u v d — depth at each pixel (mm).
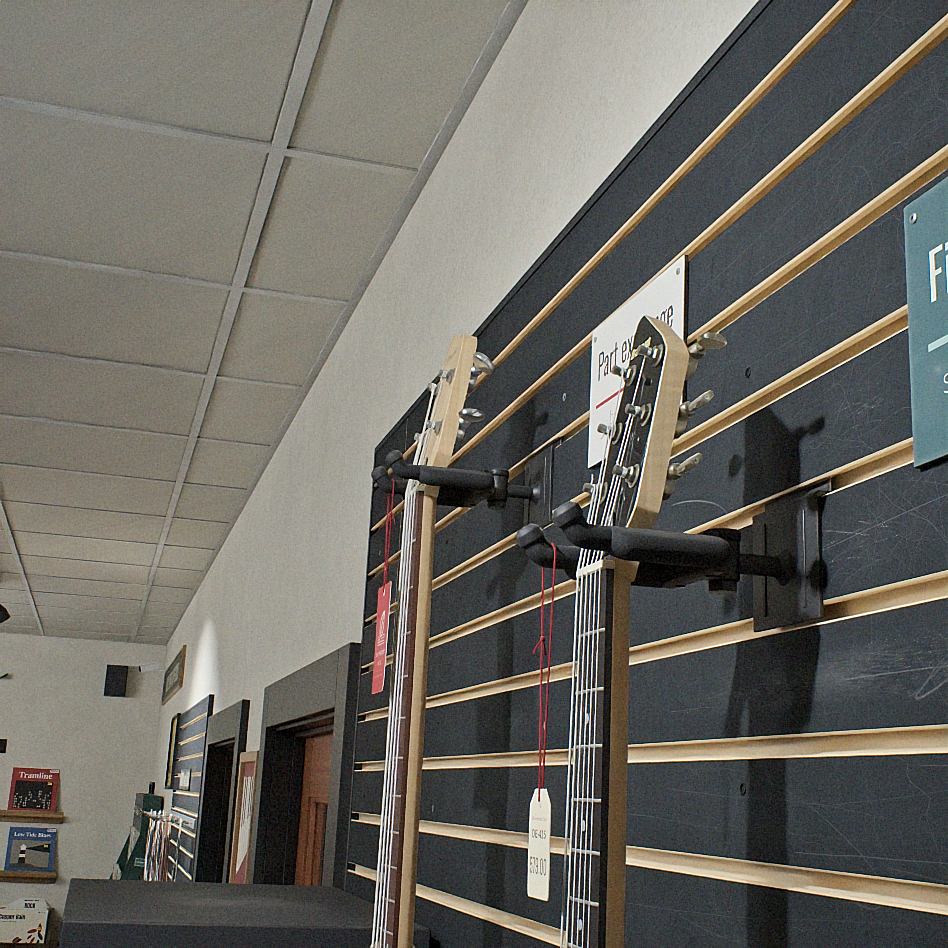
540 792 776
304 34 1756
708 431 984
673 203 1064
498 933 1290
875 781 699
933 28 727
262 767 3188
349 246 2439
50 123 2038
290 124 1996
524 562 1344
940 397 674
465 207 1866
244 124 2011
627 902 996
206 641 5791
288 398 3407
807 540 790
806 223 843
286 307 2764
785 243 868
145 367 3199
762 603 834
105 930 1379
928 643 667
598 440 1159
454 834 1535
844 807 725
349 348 2760
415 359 2085
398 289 2295
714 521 926
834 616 783
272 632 3499
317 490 2981
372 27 1738
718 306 958
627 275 1148
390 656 1939
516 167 1622
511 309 1500
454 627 1587
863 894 722
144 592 7004
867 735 736
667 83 1159
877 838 691
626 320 1125
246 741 3801
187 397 3444
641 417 782
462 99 1897
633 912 983
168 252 2510
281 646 3286
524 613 1325
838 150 813
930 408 681
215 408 3532
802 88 869
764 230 900
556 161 1460
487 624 1500
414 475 1247
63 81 1914
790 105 883
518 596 1351
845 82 815
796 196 860
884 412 730
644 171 1136
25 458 4198
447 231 1963
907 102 743
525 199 1566
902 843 670
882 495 723
